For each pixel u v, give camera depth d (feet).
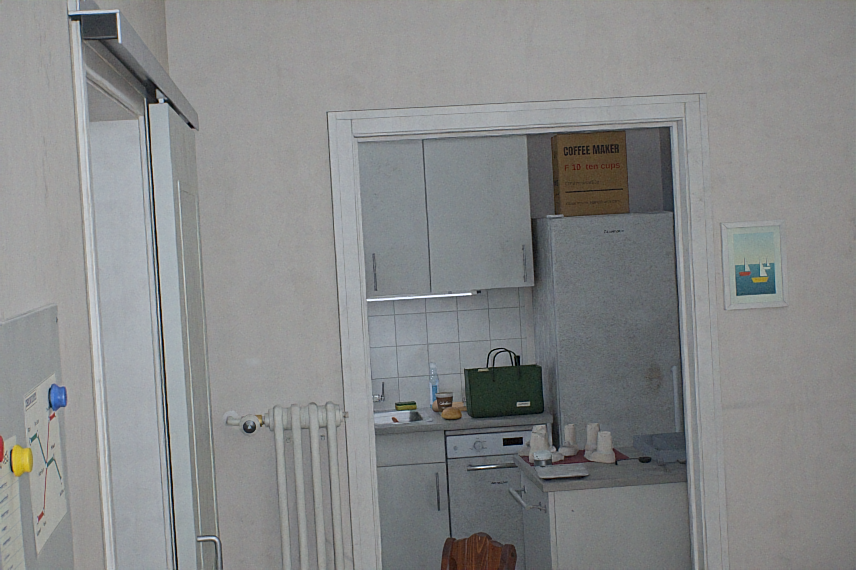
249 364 13.458
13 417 4.690
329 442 13.117
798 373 13.929
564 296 21.885
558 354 21.921
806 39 13.821
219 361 13.432
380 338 23.803
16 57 5.382
